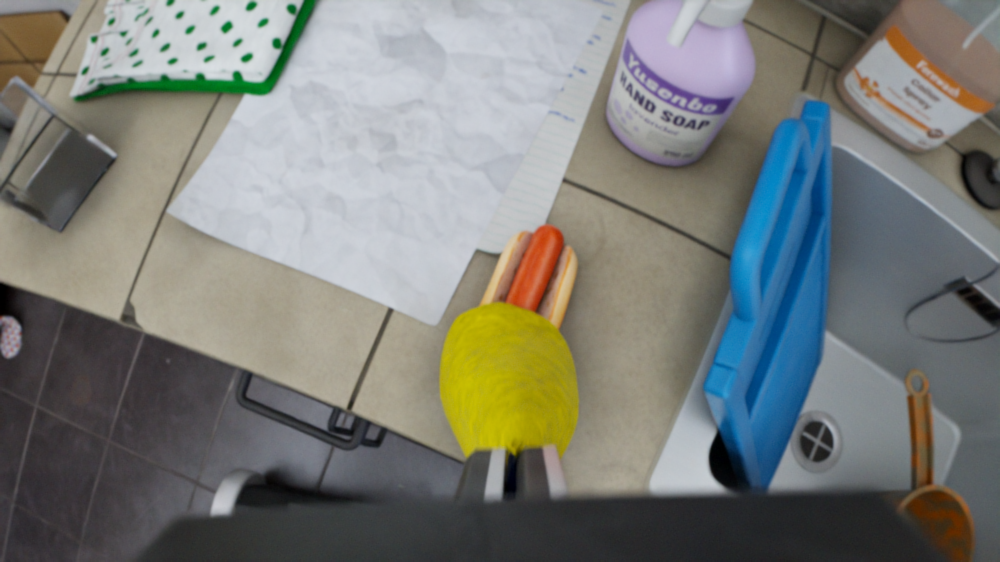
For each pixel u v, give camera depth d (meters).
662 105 0.226
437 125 0.301
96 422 1.298
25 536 1.398
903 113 0.216
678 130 0.240
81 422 1.305
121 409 1.280
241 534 0.062
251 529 0.062
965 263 0.270
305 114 0.311
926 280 0.317
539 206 0.302
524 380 0.180
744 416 0.283
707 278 0.294
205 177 0.326
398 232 0.318
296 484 1.240
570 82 0.282
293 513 0.064
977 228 0.243
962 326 0.332
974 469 0.441
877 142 0.249
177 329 0.354
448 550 0.052
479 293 0.320
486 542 0.052
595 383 0.318
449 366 0.258
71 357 1.280
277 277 0.337
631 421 0.319
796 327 0.326
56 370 1.294
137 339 1.241
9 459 1.366
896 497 0.441
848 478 0.511
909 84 0.194
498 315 0.272
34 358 1.299
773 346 0.298
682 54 0.188
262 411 0.502
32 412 1.327
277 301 0.340
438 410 0.337
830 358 0.492
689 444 0.314
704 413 0.309
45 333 1.281
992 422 0.414
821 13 0.233
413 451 1.185
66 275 0.360
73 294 0.362
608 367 0.315
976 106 0.174
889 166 0.251
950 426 0.474
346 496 1.226
